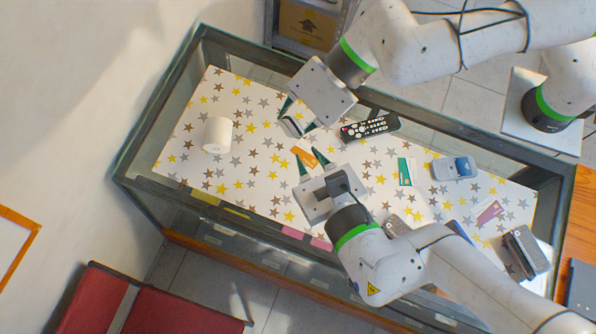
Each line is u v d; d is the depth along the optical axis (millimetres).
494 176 1346
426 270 892
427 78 877
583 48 1205
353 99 1055
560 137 1394
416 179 1322
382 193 1300
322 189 997
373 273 872
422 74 864
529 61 2662
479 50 854
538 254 1264
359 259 893
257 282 2116
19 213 973
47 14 829
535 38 852
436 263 878
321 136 1345
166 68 1407
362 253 894
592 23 835
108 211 1396
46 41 853
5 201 914
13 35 771
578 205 1340
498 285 786
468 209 1304
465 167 1333
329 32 2283
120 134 1280
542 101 1331
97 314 1377
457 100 2533
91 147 1155
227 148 1260
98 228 1374
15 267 1001
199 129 1321
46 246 1128
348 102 1051
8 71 791
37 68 857
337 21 2190
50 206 1078
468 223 1290
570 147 1385
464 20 855
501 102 2552
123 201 1477
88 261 1394
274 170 1297
